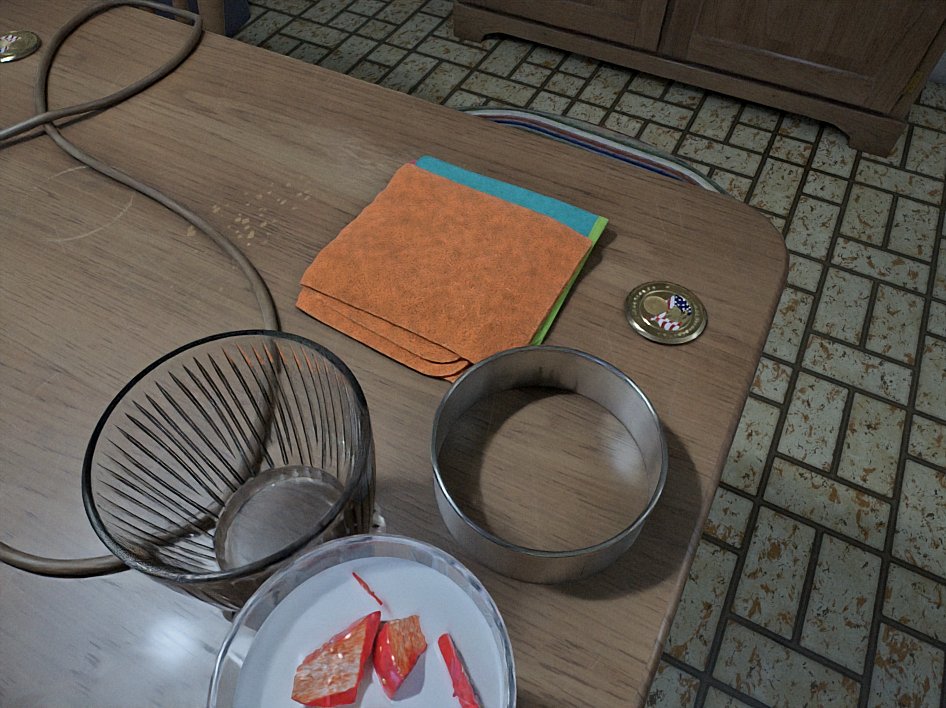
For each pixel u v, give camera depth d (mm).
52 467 307
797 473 1124
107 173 421
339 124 460
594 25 1705
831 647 962
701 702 920
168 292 369
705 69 1666
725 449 314
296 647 161
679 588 276
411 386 333
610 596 273
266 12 2016
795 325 1311
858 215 1496
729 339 351
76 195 416
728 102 1748
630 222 403
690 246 391
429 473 305
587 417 323
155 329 354
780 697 924
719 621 983
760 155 1620
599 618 268
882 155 1610
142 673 256
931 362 1259
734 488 1107
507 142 448
